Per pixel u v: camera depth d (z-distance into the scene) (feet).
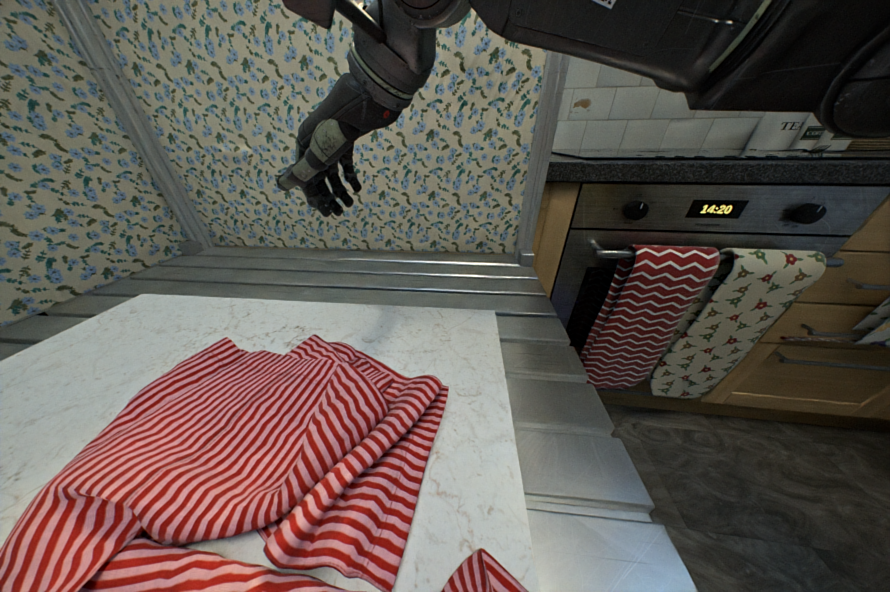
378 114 0.717
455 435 0.733
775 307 1.834
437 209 1.752
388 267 1.708
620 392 2.713
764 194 1.702
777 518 2.326
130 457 0.556
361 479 0.608
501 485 0.627
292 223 1.912
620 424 3.101
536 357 0.995
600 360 2.316
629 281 1.873
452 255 1.874
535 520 0.571
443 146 1.542
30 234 1.248
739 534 2.235
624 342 2.168
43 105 1.270
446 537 0.546
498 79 1.349
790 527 2.272
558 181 1.765
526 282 1.513
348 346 0.973
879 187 1.605
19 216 1.215
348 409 0.651
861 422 2.958
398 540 0.527
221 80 1.468
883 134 0.490
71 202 1.374
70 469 0.525
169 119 1.605
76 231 1.396
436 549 0.530
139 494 0.496
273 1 1.269
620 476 0.643
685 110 2.967
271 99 1.495
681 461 2.741
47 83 1.280
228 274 1.640
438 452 0.694
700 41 0.478
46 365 0.978
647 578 0.494
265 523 0.520
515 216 1.728
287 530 0.476
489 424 0.761
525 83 1.348
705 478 2.603
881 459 2.741
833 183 1.576
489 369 0.942
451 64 1.334
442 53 1.314
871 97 0.447
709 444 2.890
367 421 0.662
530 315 1.253
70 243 1.376
